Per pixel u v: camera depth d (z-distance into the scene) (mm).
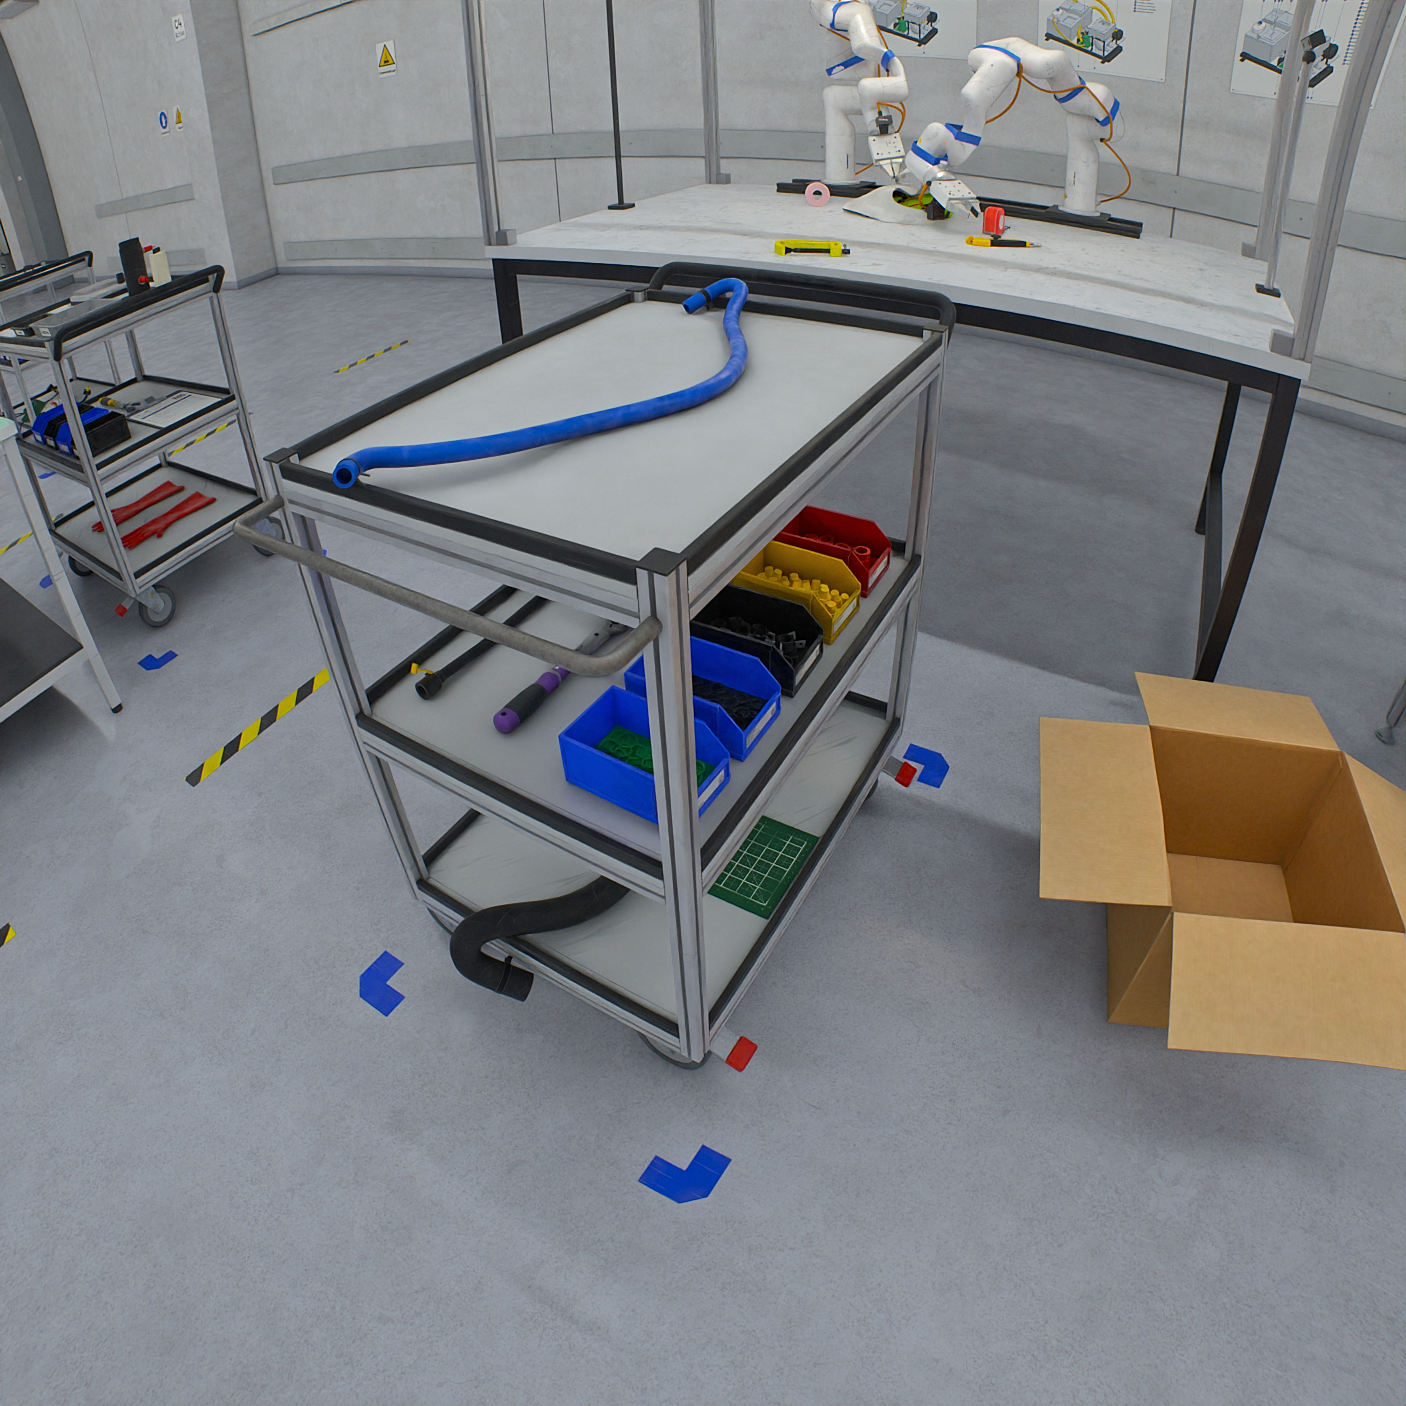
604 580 705
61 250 9083
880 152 2151
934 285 1535
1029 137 3525
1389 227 2798
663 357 1161
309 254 6546
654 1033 1117
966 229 2033
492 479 867
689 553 693
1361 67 956
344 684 1076
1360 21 2528
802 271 1661
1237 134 2987
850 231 1975
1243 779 1366
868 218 2142
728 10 3906
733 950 1202
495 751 1068
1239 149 3016
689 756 791
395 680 1183
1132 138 3263
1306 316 1181
